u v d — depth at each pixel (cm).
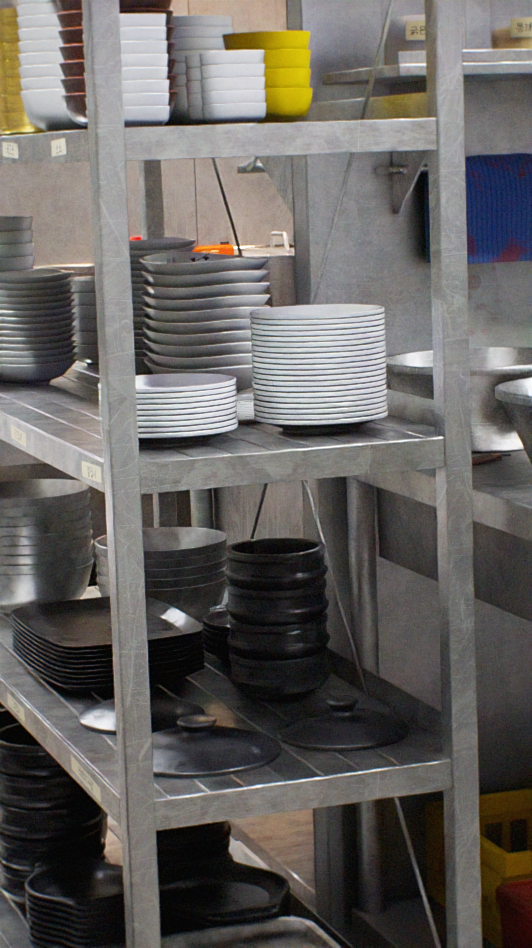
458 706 245.4
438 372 240.9
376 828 299.3
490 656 309.4
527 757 313.5
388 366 278.7
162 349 289.9
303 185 292.5
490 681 309.9
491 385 271.8
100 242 224.9
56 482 340.5
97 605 305.9
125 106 237.1
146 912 236.0
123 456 228.5
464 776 246.8
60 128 273.0
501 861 281.2
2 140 264.2
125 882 237.0
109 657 279.2
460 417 240.9
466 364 240.3
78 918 290.7
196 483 232.0
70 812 314.2
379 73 270.5
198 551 310.6
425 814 304.3
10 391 304.6
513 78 289.8
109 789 240.3
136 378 250.6
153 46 237.1
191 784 240.5
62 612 303.5
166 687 284.7
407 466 239.9
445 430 240.6
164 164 542.2
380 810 299.3
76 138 230.5
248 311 282.1
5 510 323.0
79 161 230.1
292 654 271.7
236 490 351.1
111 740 259.8
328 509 298.0
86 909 291.3
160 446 241.4
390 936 292.1
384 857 301.1
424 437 242.4
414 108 248.4
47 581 325.3
